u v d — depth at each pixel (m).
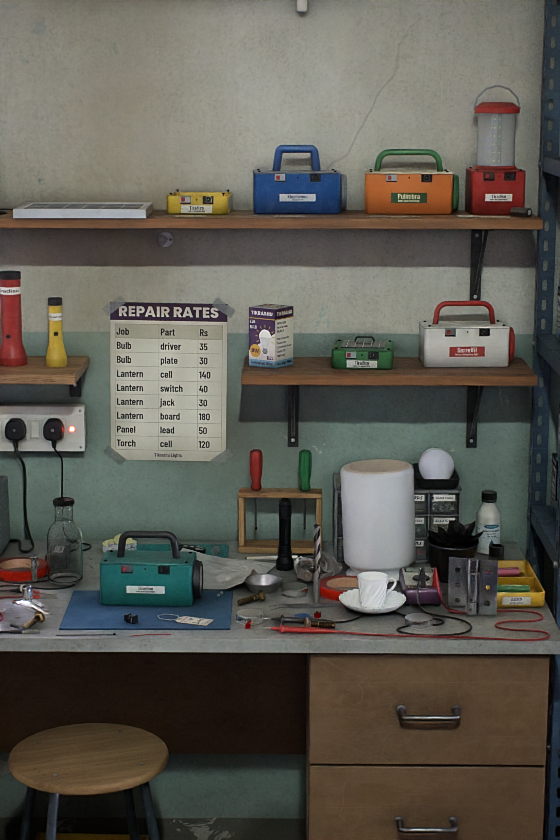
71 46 3.214
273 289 3.307
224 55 3.214
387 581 2.931
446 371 3.162
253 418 3.361
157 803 3.535
